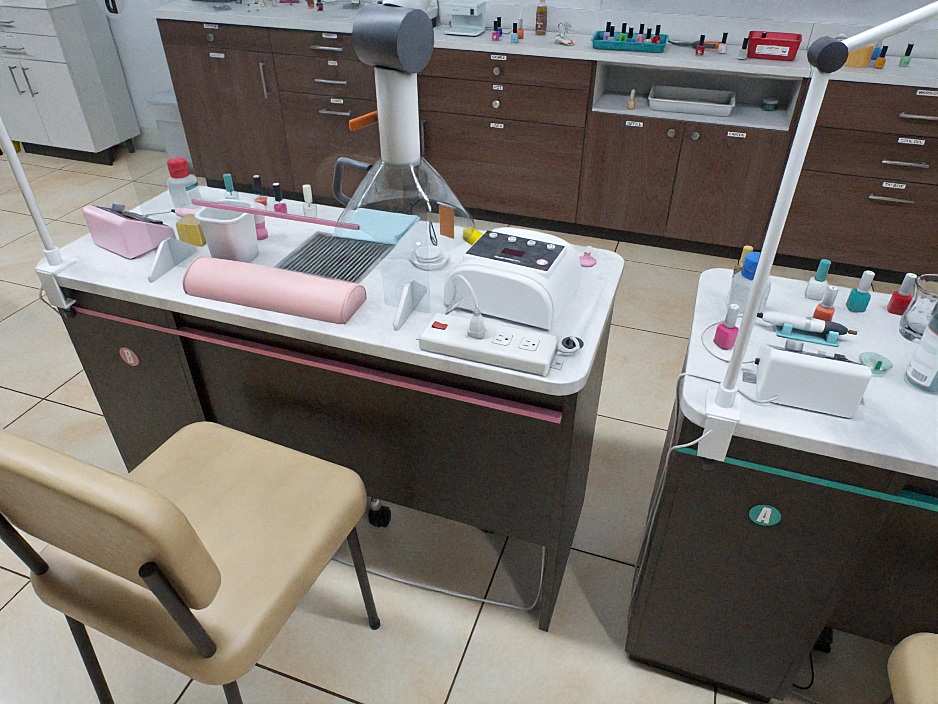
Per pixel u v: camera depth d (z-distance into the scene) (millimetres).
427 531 1752
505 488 1293
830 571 1111
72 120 3695
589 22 2867
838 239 2706
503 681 1430
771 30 2661
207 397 1455
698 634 1318
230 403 1439
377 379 1217
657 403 2172
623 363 2347
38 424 2086
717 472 1074
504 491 1299
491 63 2780
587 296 1263
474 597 1579
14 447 845
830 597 1144
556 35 2877
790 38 2560
